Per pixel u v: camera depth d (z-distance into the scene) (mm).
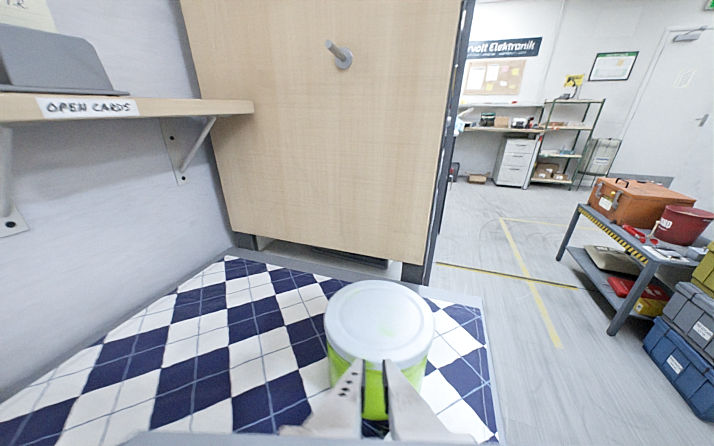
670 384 1162
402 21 265
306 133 349
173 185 389
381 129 315
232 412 222
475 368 260
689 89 3334
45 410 222
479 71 3950
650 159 3738
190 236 429
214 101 286
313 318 320
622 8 3234
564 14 3418
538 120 3971
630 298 1294
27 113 161
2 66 162
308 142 354
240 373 254
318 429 81
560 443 955
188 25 340
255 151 388
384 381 128
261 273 406
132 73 319
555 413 1049
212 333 299
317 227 409
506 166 3852
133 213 343
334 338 198
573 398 1103
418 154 313
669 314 1199
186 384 244
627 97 3549
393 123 308
